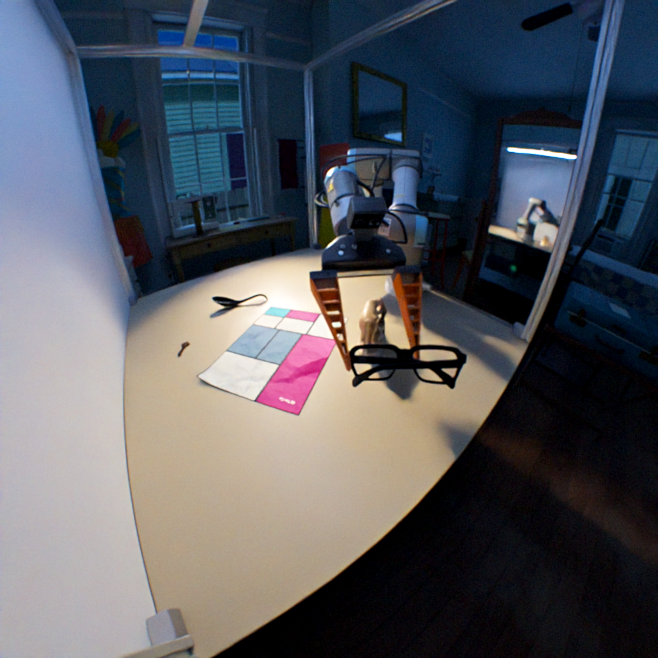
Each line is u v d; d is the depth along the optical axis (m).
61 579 0.077
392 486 0.276
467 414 0.362
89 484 0.168
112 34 0.738
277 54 1.425
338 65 1.530
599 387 1.131
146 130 1.245
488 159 3.658
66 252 0.291
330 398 0.410
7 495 0.076
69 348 0.242
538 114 0.699
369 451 0.323
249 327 0.598
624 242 2.261
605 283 1.546
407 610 0.468
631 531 0.447
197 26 0.366
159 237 1.744
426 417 0.366
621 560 0.389
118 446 0.279
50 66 0.211
